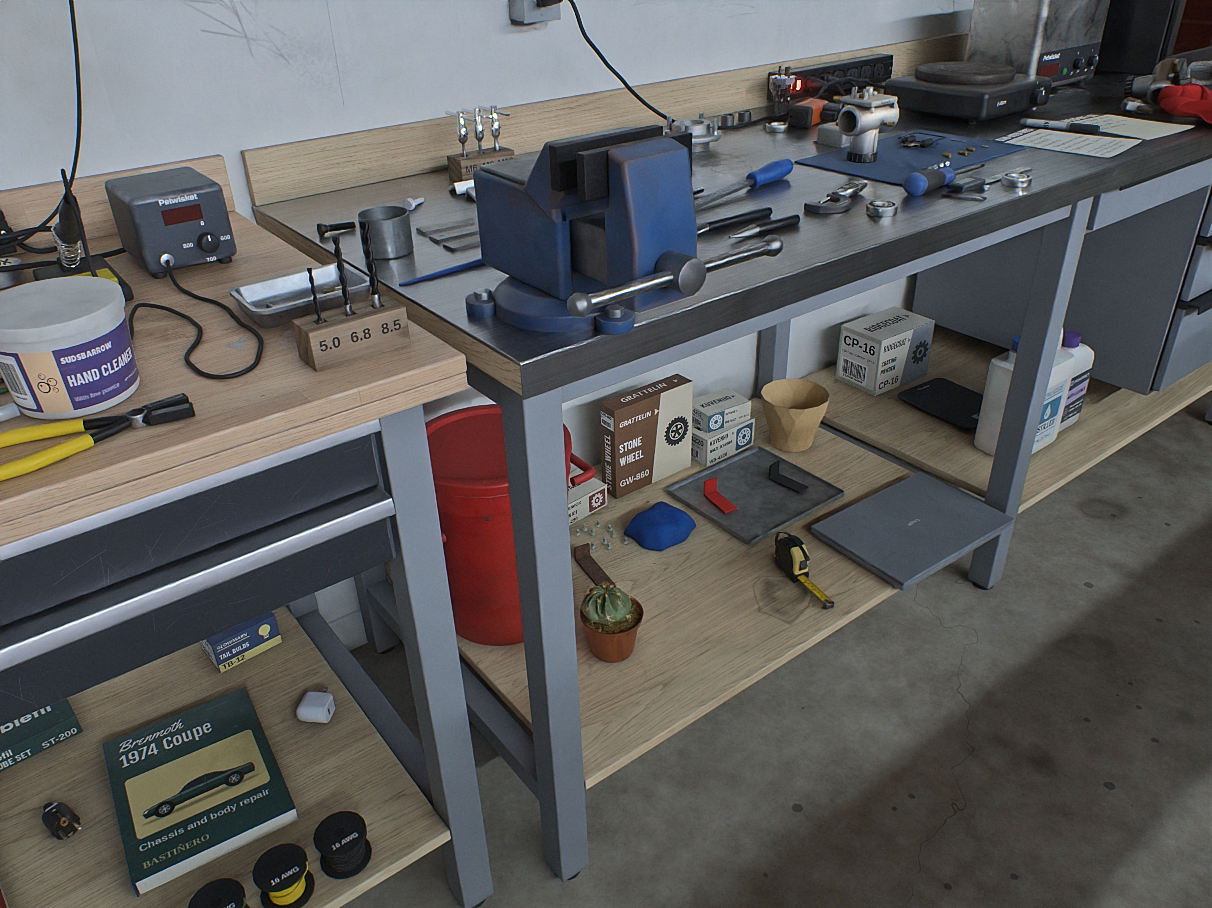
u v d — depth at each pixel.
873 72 2.041
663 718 1.414
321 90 1.403
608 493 1.958
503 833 1.479
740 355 2.245
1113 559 2.033
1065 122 1.650
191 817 1.253
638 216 0.809
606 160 0.804
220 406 0.822
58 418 0.807
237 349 0.929
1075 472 1.979
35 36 1.165
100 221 1.271
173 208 1.093
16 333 0.754
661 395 1.897
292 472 0.894
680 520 1.807
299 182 1.415
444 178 1.501
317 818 1.277
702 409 2.028
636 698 1.451
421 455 0.979
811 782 1.546
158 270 1.111
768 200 1.330
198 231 1.120
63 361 0.779
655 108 1.769
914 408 2.242
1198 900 1.343
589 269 0.903
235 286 1.090
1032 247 2.211
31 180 1.223
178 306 1.039
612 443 1.878
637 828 1.479
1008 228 1.438
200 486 0.812
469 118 1.404
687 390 1.939
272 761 1.332
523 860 1.436
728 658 1.522
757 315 1.061
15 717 0.822
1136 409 2.202
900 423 2.180
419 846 1.233
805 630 1.574
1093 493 2.257
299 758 1.369
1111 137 1.601
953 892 1.367
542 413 0.992
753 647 1.542
